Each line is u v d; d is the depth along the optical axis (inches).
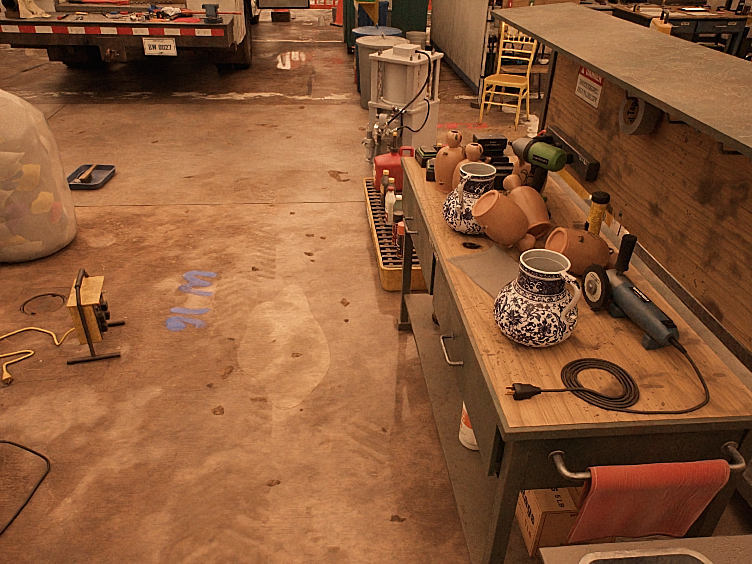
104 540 76.17
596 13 79.69
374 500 82.07
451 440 80.79
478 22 248.95
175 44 233.31
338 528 78.23
